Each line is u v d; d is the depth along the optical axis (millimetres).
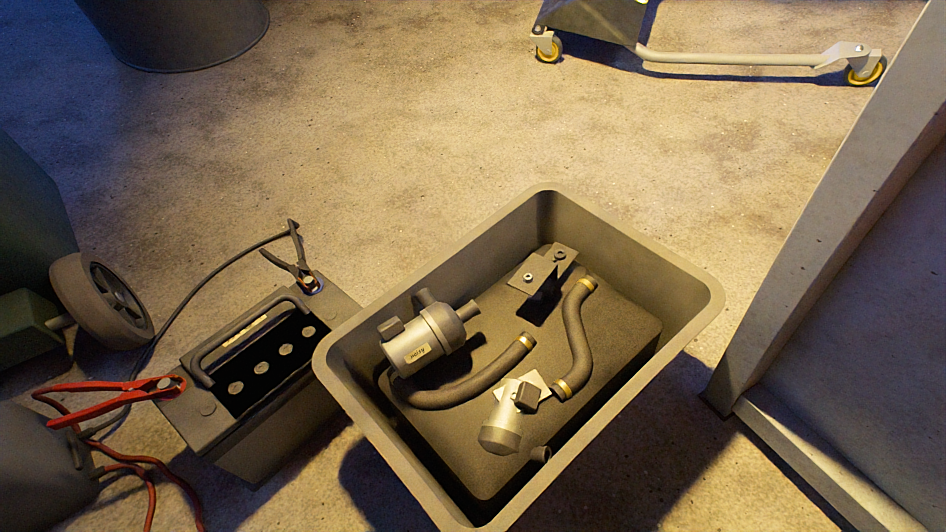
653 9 1693
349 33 1776
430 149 1428
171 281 1237
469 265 949
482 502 773
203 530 913
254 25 1761
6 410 892
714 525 854
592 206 941
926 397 637
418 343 801
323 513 915
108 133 1558
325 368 801
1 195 1056
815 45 1507
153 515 945
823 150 1288
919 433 672
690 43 1577
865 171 511
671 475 899
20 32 1872
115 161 1488
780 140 1321
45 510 914
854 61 1345
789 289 658
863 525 788
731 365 839
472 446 792
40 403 1089
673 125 1391
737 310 1065
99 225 1355
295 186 1387
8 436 862
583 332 872
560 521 873
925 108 451
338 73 1657
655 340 900
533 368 855
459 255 917
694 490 884
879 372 669
